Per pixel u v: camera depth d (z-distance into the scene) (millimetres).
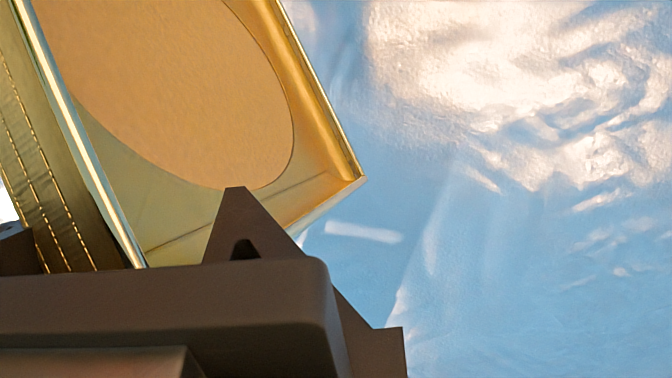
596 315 408
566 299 402
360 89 326
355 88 326
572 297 400
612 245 365
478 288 408
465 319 430
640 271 375
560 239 369
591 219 355
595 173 334
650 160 322
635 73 292
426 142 340
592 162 330
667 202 338
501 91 312
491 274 397
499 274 396
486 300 414
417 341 454
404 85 320
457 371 471
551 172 339
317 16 303
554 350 438
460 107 323
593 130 317
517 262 387
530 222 364
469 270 398
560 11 279
